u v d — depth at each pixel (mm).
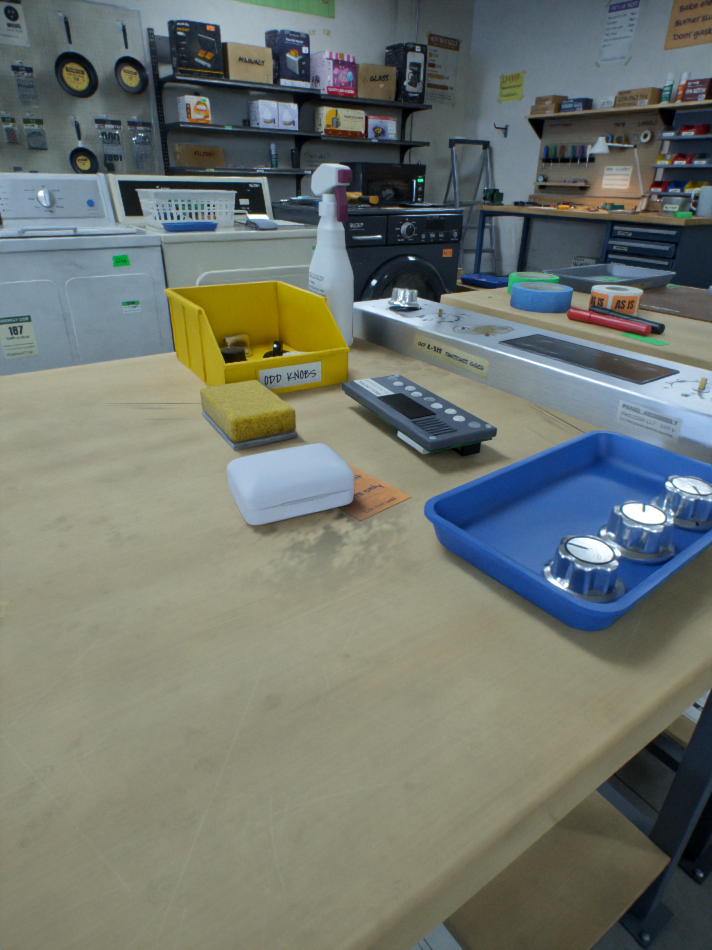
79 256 1883
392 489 507
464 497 451
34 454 557
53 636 340
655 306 1068
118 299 1998
